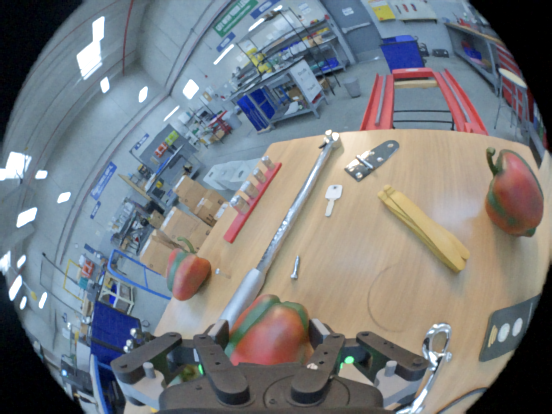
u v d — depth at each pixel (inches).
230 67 205.68
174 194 154.09
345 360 2.89
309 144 13.57
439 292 3.65
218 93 270.03
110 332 40.33
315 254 7.77
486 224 3.21
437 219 5.04
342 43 115.22
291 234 9.30
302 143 14.29
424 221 4.97
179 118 356.94
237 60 189.55
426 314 3.54
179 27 144.59
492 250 2.60
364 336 3.04
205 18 127.66
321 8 86.51
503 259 1.98
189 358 2.74
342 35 106.44
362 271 6.04
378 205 7.22
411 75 32.39
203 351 2.34
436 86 26.24
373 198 7.58
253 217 12.10
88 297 68.73
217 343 3.44
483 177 3.88
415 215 5.34
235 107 270.79
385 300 4.83
